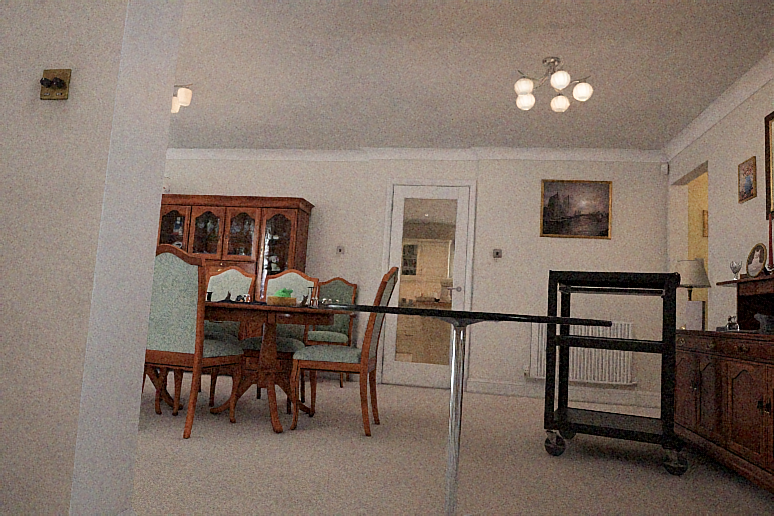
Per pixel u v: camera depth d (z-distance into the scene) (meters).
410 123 4.969
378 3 3.043
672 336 2.825
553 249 5.377
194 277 2.969
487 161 5.580
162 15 1.593
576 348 5.159
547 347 3.103
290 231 5.944
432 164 5.738
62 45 1.460
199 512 1.907
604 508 2.208
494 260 5.458
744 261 3.666
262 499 2.078
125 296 1.488
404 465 2.669
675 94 3.967
